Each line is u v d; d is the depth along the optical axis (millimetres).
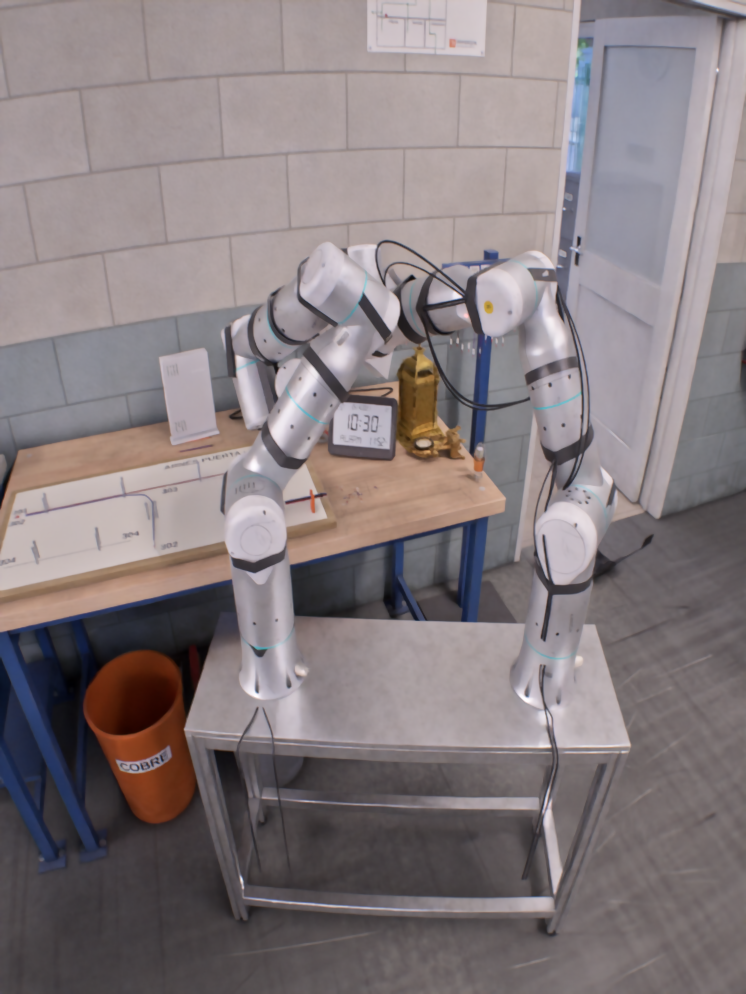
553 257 2259
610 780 1263
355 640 1441
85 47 1465
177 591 1423
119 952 1552
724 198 2417
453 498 1658
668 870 1733
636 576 2826
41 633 2100
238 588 1197
